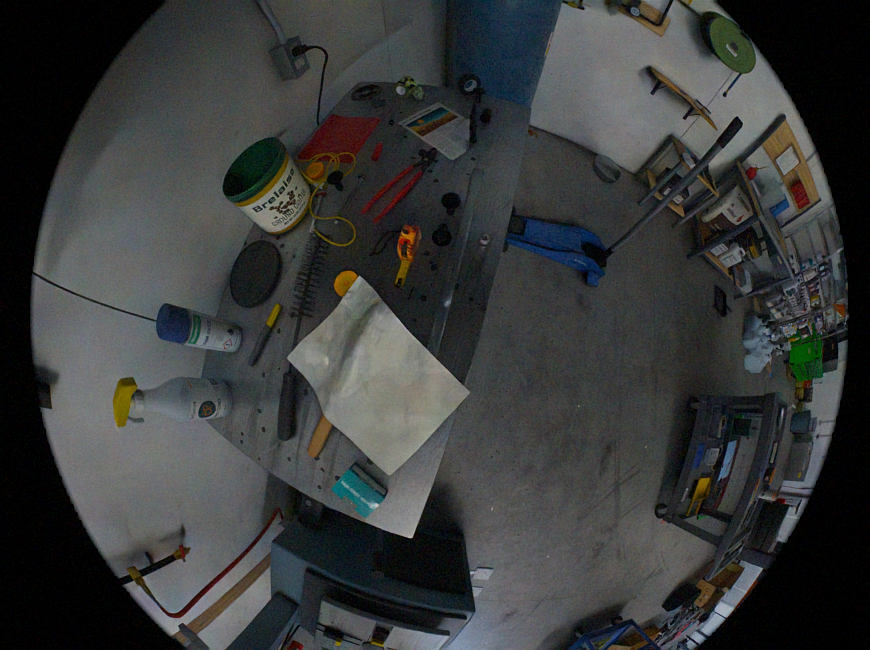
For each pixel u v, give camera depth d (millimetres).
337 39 421
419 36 789
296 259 468
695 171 461
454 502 1126
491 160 515
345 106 571
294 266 465
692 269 1397
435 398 413
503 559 1034
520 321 1315
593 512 1078
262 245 465
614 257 1396
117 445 142
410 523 369
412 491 383
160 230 250
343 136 532
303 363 419
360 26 453
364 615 420
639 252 1410
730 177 797
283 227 460
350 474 356
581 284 1357
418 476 389
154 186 199
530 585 970
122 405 137
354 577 560
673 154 1117
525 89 926
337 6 314
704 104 558
